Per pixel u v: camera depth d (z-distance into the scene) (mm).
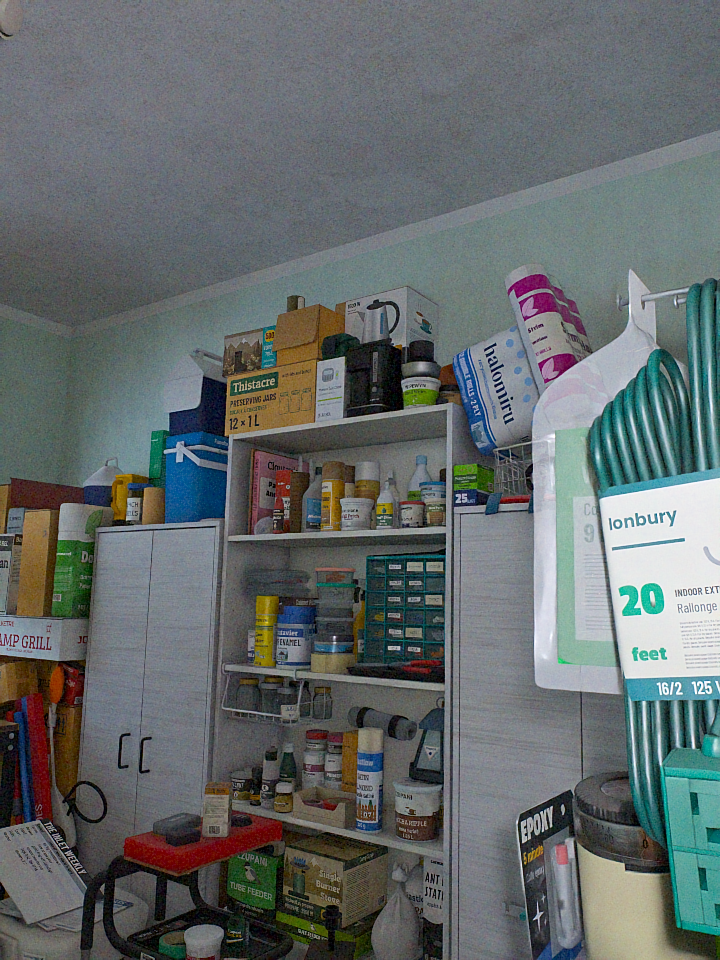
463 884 1743
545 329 1824
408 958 1897
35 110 1938
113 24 1640
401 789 1895
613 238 2072
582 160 2096
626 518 380
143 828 2358
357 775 1977
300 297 2334
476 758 1766
